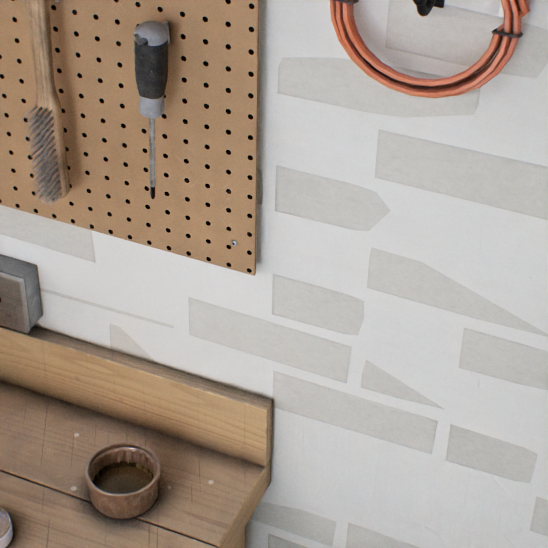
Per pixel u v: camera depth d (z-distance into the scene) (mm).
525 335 1439
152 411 1719
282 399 1646
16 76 1491
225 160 1438
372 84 1337
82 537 1596
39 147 1459
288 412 1657
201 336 1641
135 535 1600
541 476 1546
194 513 1629
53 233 1645
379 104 1348
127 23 1388
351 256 1475
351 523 1727
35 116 1431
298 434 1672
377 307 1501
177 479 1673
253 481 1673
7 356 1775
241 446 1687
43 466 1687
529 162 1316
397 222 1423
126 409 1738
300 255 1504
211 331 1629
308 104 1383
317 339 1565
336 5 1263
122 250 1614
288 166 1439
